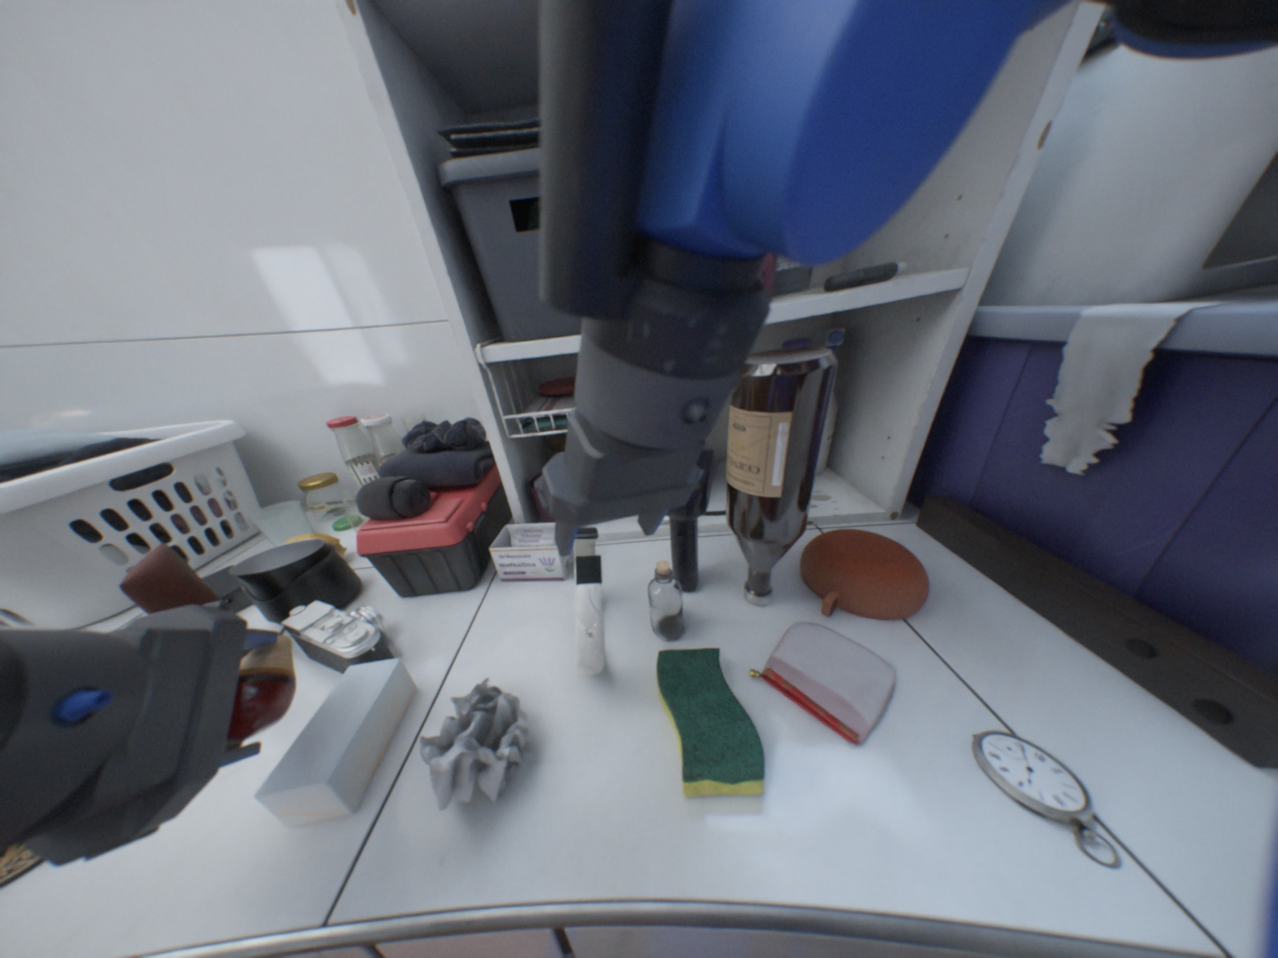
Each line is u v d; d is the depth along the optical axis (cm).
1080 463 37.4
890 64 9.0
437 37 40.7
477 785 32.5
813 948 25.6
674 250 13.7
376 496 47.7
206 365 73.5
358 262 64.3
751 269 14.7
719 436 76.3
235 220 62.8
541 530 55.6
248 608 57.9
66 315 70.6
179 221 63.3
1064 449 38.6
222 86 56.1
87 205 63.2
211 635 26.1
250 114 57.1
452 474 53.6
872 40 8.4
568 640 43.6
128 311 69.8
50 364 74.7
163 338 71.7
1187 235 33.6
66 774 18.2
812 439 31.9
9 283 68.8
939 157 11.7
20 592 54.6
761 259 14.9
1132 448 35.2
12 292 69.4
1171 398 32.7
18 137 60.2
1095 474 37.7
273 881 30.0
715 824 28.4
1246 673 30.5
